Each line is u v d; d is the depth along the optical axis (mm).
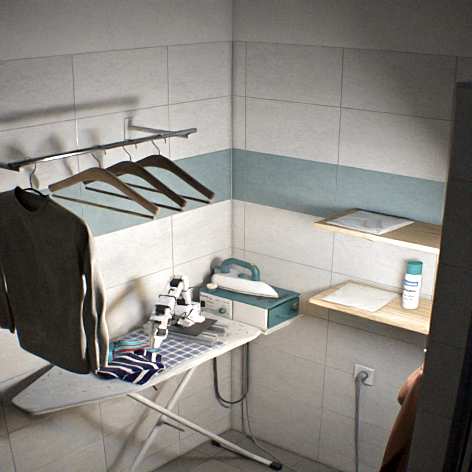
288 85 2918
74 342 2296
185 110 2935
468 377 2018
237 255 3360
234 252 3365
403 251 2855
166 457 3461
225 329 2959
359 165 2849
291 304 3135
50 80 2462
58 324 2326
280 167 3069
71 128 2580
